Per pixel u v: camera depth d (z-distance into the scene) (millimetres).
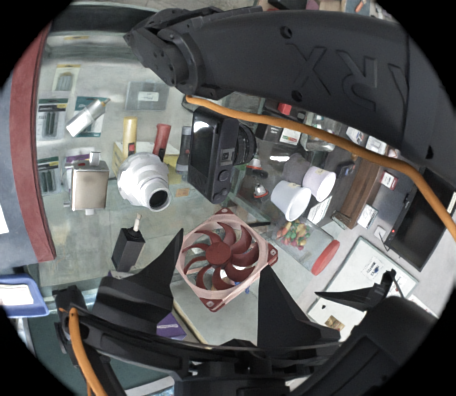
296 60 74
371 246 1091
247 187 880
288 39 69
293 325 127
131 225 1437
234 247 378
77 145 621
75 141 610
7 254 173
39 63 123
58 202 1019
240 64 101
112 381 184
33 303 242
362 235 1152
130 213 1388
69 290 280
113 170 726
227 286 329
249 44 86
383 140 66
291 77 83
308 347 64
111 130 679
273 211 796
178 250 130
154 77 673
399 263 952
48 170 398
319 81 72
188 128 569
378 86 53
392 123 57
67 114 545
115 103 638
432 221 658
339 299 224
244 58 96
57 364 771
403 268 924
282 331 132
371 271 1089
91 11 140
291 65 78
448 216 51
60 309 240
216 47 105
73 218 1128
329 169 665
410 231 758
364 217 920
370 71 51
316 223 833
